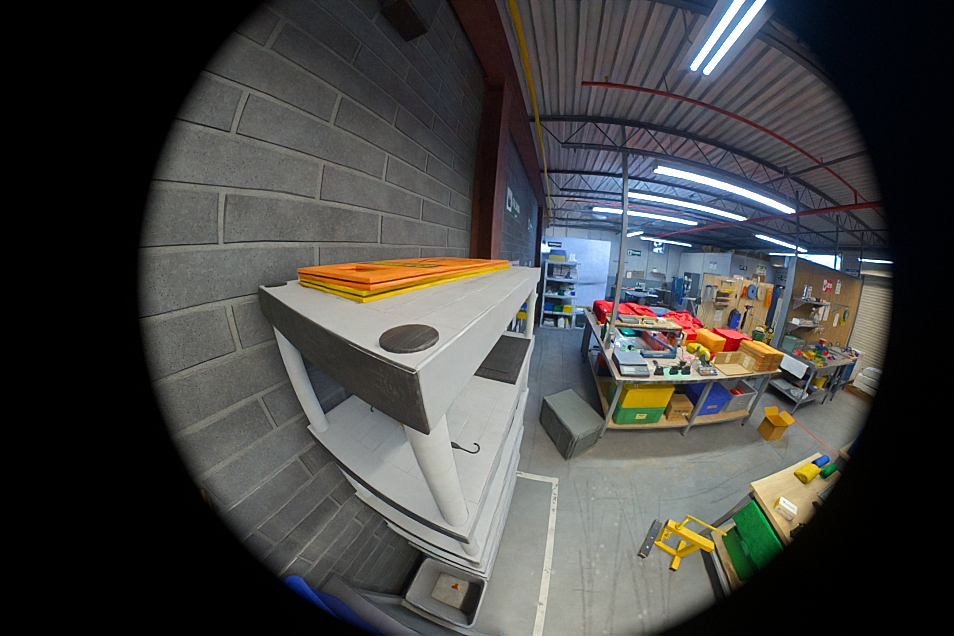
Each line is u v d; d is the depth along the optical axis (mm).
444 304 215
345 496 269
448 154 772
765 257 3715
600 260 4876
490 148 1112
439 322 160
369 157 397
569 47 796
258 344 180
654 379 1339
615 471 1179
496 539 522
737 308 3411
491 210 1176
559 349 3731
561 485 1115
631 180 3017
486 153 1124
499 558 538
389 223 529
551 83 1200
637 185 3122
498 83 947
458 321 167
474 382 563
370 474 208
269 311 164
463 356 146
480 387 541
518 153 2104
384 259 530
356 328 123
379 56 279
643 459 1237
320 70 168
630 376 1404
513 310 336
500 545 629
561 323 4720
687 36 302
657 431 1540
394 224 551
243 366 143
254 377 160
